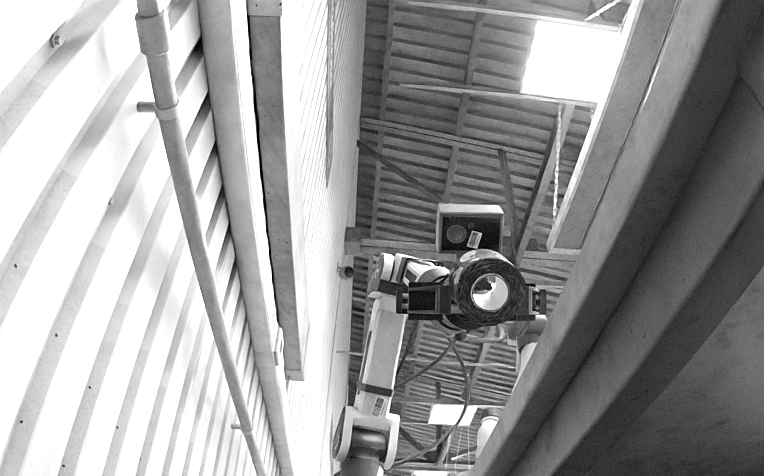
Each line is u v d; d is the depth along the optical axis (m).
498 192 8.417
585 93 4.169
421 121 7.795
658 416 0.468
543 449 0.460
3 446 0.383
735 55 0.222
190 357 0.939
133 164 0.658
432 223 9.102
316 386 3.661
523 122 7.482
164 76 0.585
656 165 0.269
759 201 0.216
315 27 2.163
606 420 0.361
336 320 5.558
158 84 0.589
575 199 3.746
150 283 0.712
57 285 0.474
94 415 0.555
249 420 1.191
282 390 1.658
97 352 0.562
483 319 0.488
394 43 7.049
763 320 0.362
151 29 0.537
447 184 8.234
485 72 7.072
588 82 4.055
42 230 0.453
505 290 0.493
